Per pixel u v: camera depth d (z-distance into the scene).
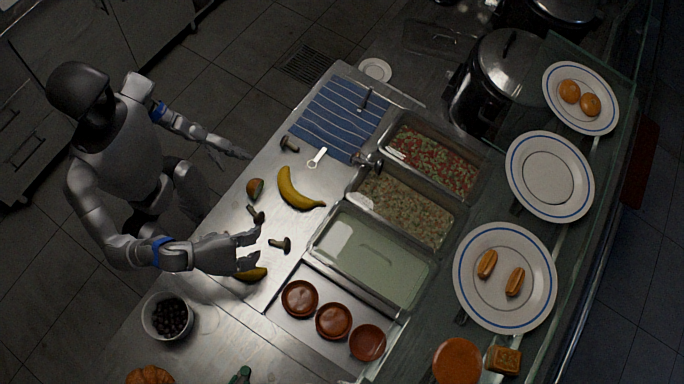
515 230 0.647
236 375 0.946
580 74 0.794
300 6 2.641
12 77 1.485
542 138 0.720
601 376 1.873
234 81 2.377
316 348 1.056
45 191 2.035
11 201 1.804
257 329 1.021
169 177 1.320
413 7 1.702
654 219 2.243
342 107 1.287
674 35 2.926
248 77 2.394
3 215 1.963
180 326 0.981
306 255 1.104
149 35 2.084
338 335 1.043
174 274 1.056
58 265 1.896
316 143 1.231
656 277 2.100
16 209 1.982
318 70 2.448
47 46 1.562
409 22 1.655
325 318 1.052
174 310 1.001
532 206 0.666
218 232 1.109
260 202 1.150
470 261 0.627
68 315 1.810
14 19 1.352
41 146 1.819
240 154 1.397
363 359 1.015
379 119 1.279
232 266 0.877
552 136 0.723
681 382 1.871
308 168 1.200
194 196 1.464
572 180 0.702
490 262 0.615
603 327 1.973
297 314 1.051
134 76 1.020
